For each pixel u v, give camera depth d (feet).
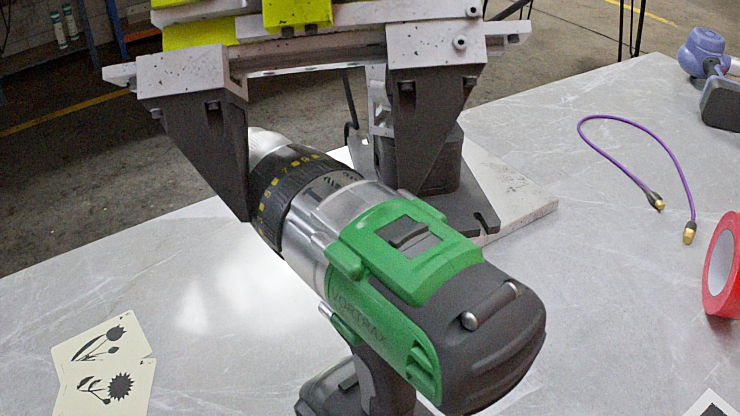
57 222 5.786
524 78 8.435
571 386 1.298
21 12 9.574
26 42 9.974
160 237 1.827
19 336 1.459
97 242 1.814
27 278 1.667
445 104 0.741
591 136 2.292
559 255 1.691
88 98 8.585
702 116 2.347
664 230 1.767
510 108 2.513
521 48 9.536
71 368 1.368
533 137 2.290
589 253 1.692
